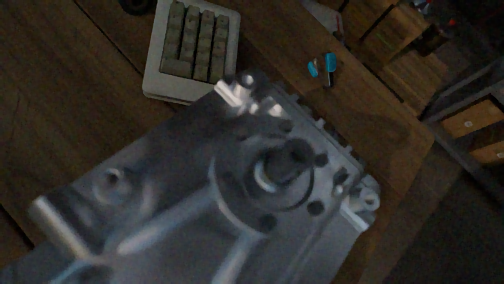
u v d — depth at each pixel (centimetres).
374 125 42.5
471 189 174.1
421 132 46.2
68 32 30.1
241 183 13.3
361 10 161.8
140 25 34.3
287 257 14.3
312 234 15.3
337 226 16.7
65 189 12.8
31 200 22.3
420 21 151.9
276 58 40.9
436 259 138.3
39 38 28.6
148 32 34.2
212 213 13.8
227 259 13.0
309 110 18.2
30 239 21.3
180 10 29.5
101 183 12.1
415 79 181.7
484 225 163.4
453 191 166.7
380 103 45.6
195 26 29.8
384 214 35.4
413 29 149.1
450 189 166.4
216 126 16.4
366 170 37.7
